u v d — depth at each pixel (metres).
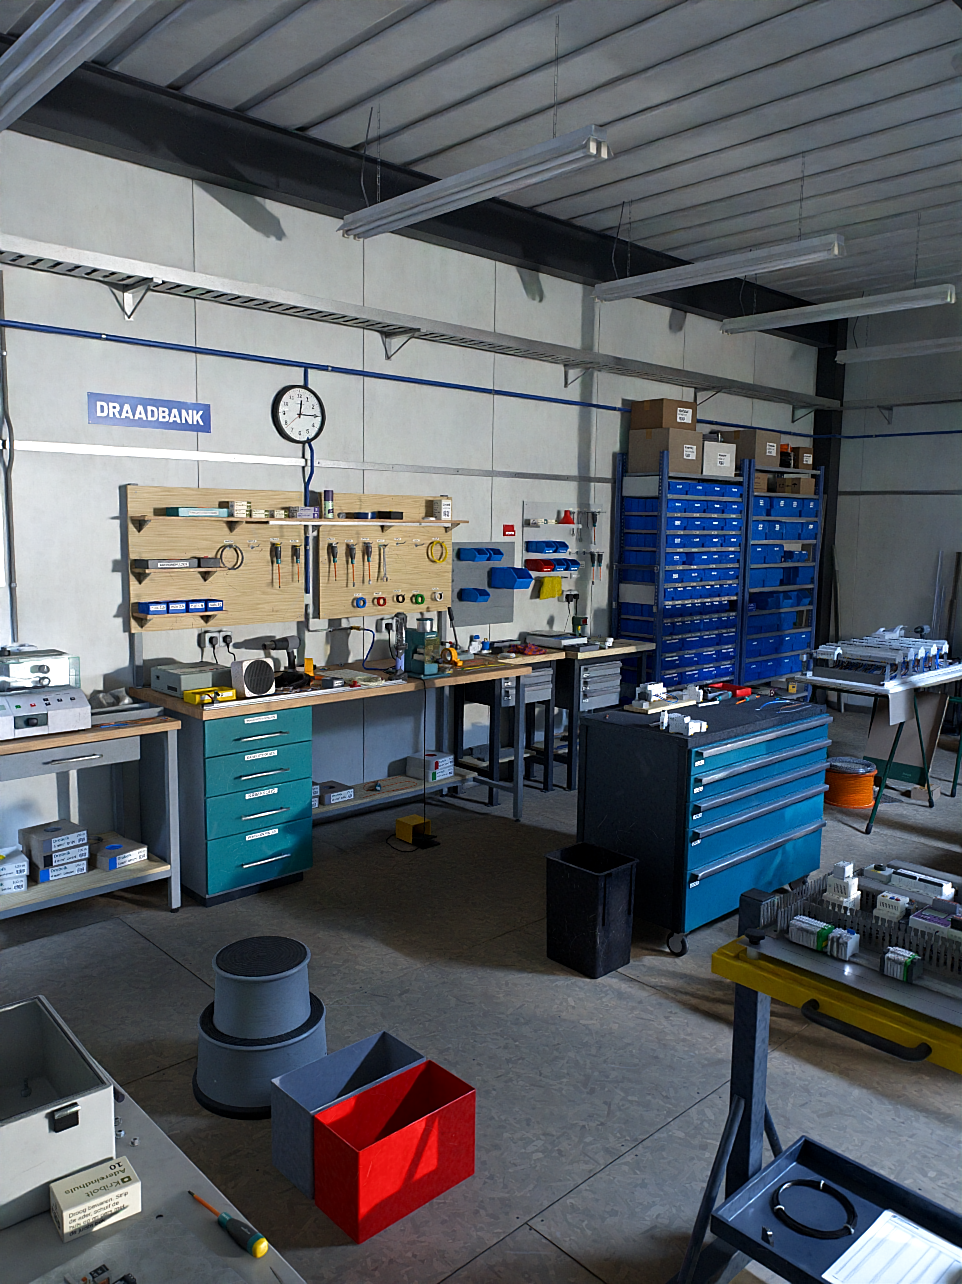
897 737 5.532
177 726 4.087
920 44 3.786
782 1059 3.117
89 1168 1.197
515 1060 3.087
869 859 4.991
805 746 4.222
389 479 5.529
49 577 4.290
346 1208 2.318
